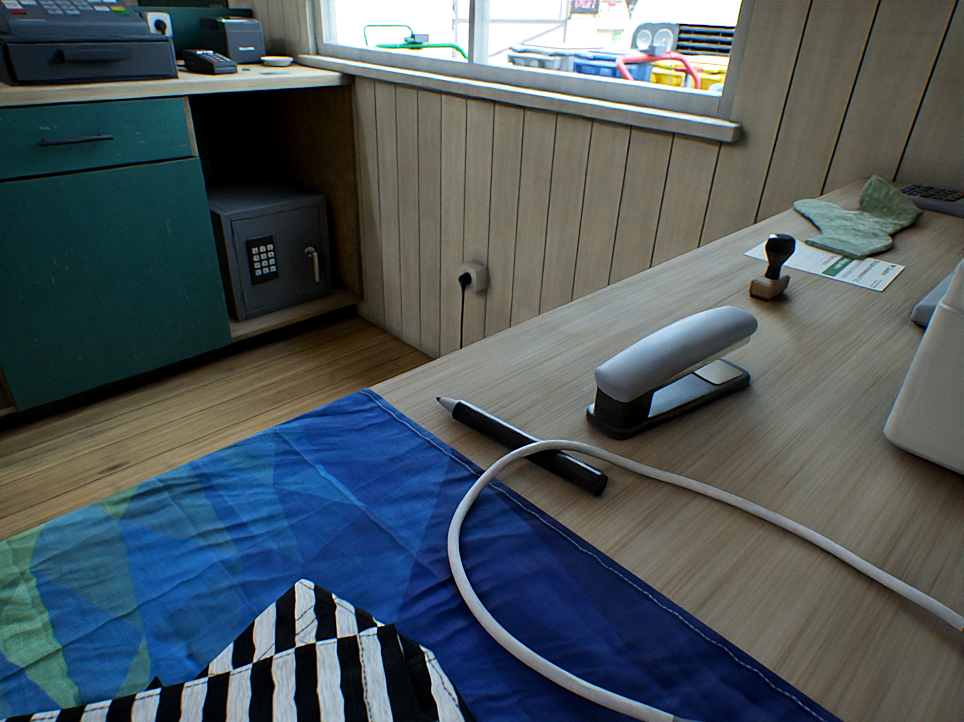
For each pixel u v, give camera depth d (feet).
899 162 3.615
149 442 6.006
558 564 1.067
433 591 1.009
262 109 8.508
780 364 1.705
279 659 0.869
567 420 1.441
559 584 1.030
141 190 5.894
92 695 0.841
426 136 6.423
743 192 4.294
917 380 1.292
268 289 7.620
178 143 5.964
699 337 1.421
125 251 5.996
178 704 0.820
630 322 1.897
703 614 0.994
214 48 7.283
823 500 1.236
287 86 6.478
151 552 1.057
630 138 4.777
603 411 1.411
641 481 1.266
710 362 1.504
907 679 0.909
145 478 5.567
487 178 5.992
